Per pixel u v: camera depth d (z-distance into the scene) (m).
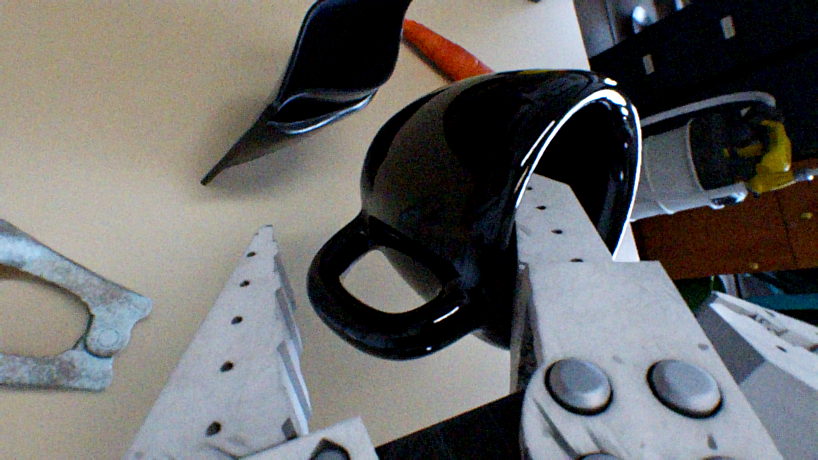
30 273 0.133
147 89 0.174
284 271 0.090
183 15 0.188
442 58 0.271
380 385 0.216
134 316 0.149
